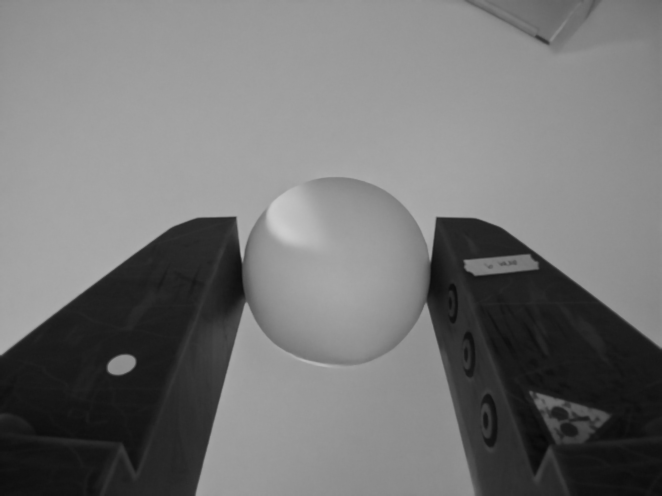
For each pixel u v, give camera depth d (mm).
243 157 206
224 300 102
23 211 212
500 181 198
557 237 195
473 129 201
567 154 197
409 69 204
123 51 214
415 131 202
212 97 209
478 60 203
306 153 205
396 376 196
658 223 193
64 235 209
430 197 200
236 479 197
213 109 209
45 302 208
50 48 217
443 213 199
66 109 214
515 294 86
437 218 113
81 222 209
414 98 203
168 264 96
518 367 69
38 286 209
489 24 204
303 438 196
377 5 208
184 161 208
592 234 194
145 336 77
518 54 202
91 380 68
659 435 50
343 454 195
